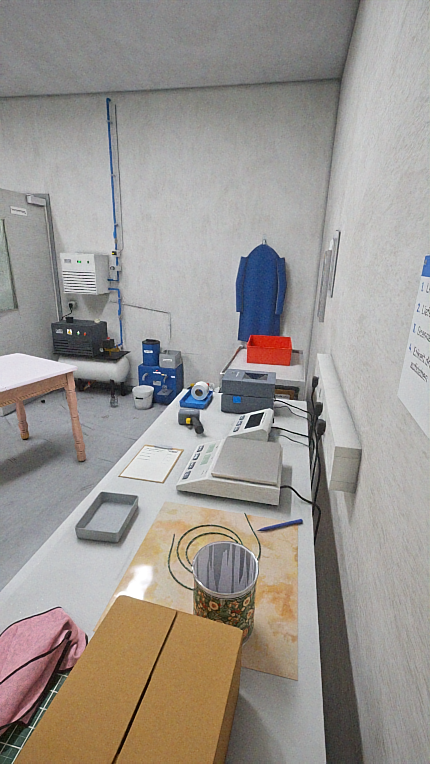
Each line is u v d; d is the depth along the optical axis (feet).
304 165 10.965
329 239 8.683
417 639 1.593
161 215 12.253
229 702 1.699
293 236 11.616
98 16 7.875
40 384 8.116
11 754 1.799
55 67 10.069
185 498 3.711
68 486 8.491
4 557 6.484
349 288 4.600
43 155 12.455
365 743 2.214
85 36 8.602
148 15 7.779
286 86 10.471
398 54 3.133
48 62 9.825
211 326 13.068
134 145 11.767
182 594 2.655
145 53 9.208
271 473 3.681
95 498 3.490
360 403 3.242
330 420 3.524
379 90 3.882
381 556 2.211
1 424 11.440
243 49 8.894
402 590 1.818
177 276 12.770
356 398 3.447
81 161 12.257
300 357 8.889
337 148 9.042
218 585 2.581
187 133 11.349
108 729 1.505
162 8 7.549
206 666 1.740
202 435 5.039
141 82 10.727
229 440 4.322
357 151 5.163
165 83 10.734
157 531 3.251
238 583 2.541
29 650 2.162
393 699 1.817
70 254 12.300
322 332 8.071
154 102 11.280
